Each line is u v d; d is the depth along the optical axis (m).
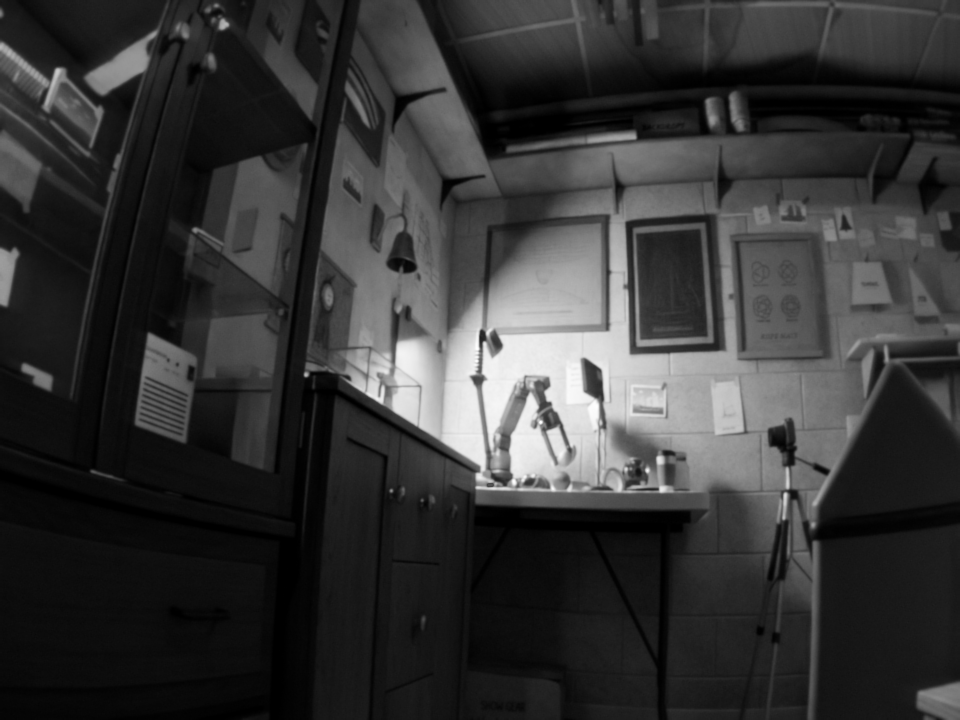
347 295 1.867
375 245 2.057
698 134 2.318
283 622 0.954
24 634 0.427
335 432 1.021
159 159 0.637
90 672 0.507
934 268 2.093
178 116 0.673
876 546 0.823
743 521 2.178
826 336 2.220
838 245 2.281
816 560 0.904
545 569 2.397
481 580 2.472
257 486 0.838
